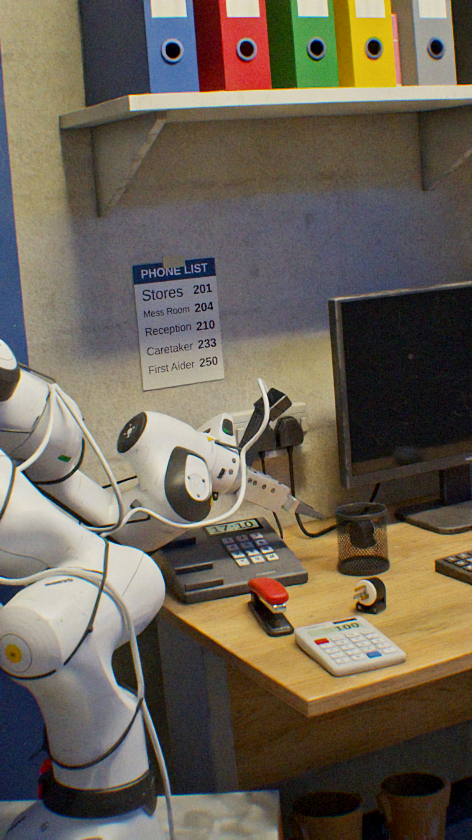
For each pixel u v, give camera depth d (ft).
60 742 4.378
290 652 5.265
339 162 7.233
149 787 4.498
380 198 7.388
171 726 6.536
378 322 6.751
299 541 6.941
